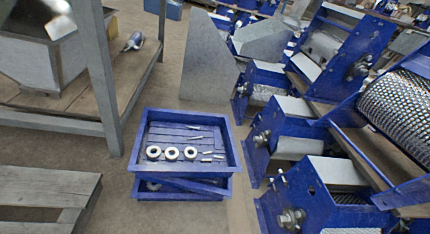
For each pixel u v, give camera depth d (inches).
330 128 26.05
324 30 32.99
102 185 25.81
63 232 17.52
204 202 27.54
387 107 18.58
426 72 17.22
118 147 27.43
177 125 29.13
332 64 26.52
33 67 21.41
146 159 23.16
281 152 28.98
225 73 41.40
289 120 27.37
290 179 23.22
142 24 82.01
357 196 23.62
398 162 23.36
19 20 26.05
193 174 23.23
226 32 70.47
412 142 16.92
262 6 97.92
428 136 15.70
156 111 27.83
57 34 30.53
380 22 23.59
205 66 39.91
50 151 27.69
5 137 27.63
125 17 83.60
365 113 21.52
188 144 26.89
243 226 26.18
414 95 17.12
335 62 26.17
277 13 105.26
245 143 39.33
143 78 37.12
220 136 29.63
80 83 30.09
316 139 29.52
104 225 22.35
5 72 22.63
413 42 98.81
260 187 31.98
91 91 29.27
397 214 17.18
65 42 19.93
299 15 177.87
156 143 25.43
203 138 28.56
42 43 17.92
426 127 15.81
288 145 28.81
